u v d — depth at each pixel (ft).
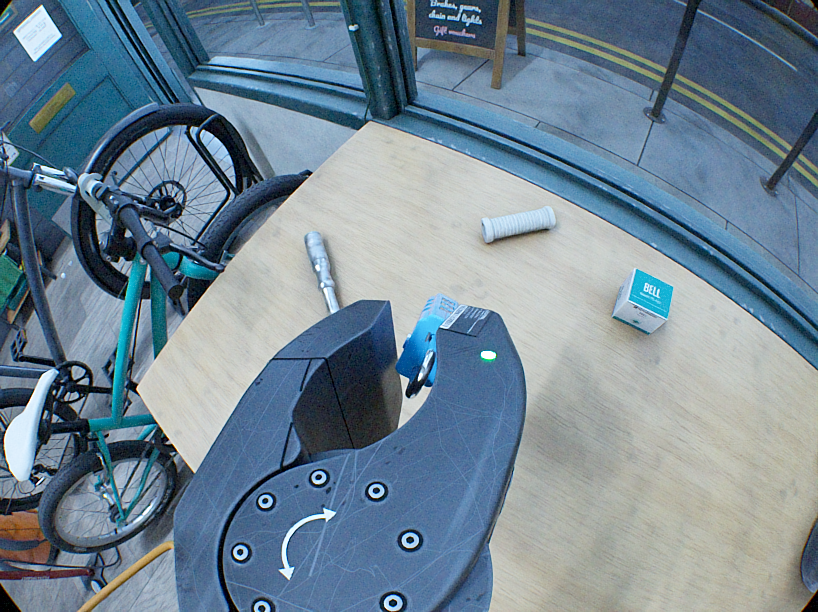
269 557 0.174
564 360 1.367
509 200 1.724
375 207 1.809
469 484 0.215
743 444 1.055
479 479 0.217
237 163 3.599
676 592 0.857
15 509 2.030
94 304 4.255
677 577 0.888
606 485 1.133
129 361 2.319
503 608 0.987
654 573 0.926
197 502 0.203
